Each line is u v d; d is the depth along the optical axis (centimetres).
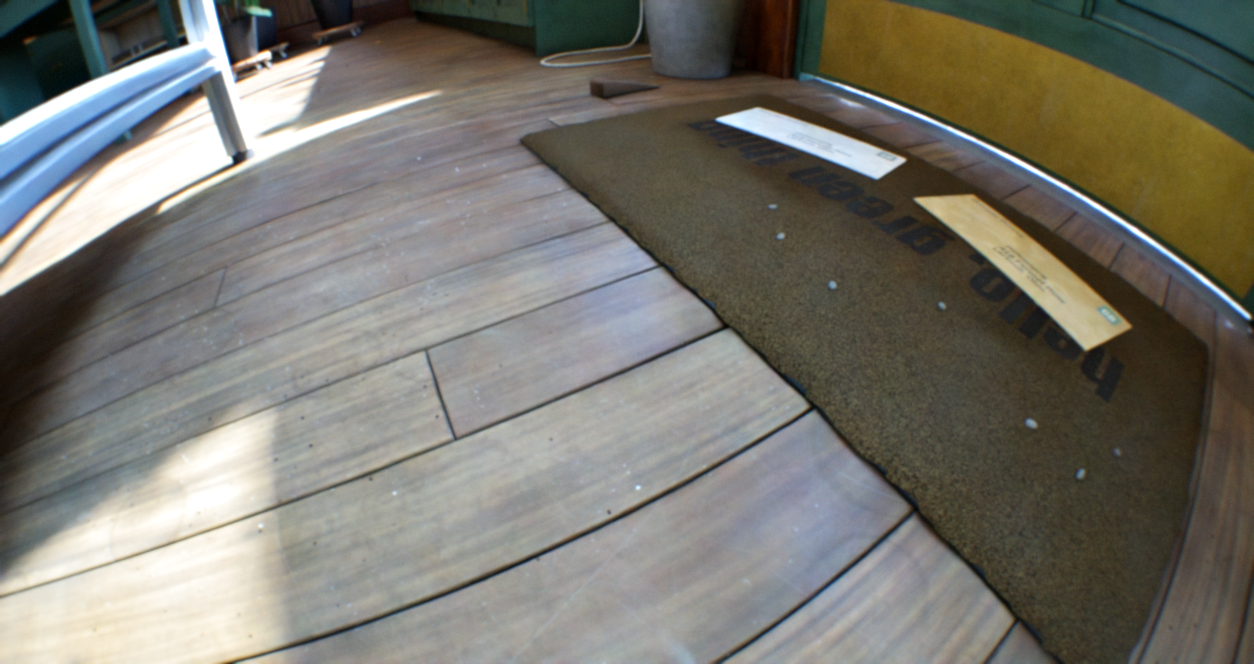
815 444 24.3
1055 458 20.3
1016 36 46.3
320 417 26.4
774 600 18.1
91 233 55.7
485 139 62.0
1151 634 11.7
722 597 18.5
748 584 18.8
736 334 31.2
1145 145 35.3
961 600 16.6
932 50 59.5
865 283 33.3
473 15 144.2
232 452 23.9
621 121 61.7
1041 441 21.3
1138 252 39.8
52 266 47.9
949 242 37.9
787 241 37.7
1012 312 30.0
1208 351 25.0
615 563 20.0
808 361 27.5
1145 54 30.6
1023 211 46.0
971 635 15.2
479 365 29.7
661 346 30.5
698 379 28.3
